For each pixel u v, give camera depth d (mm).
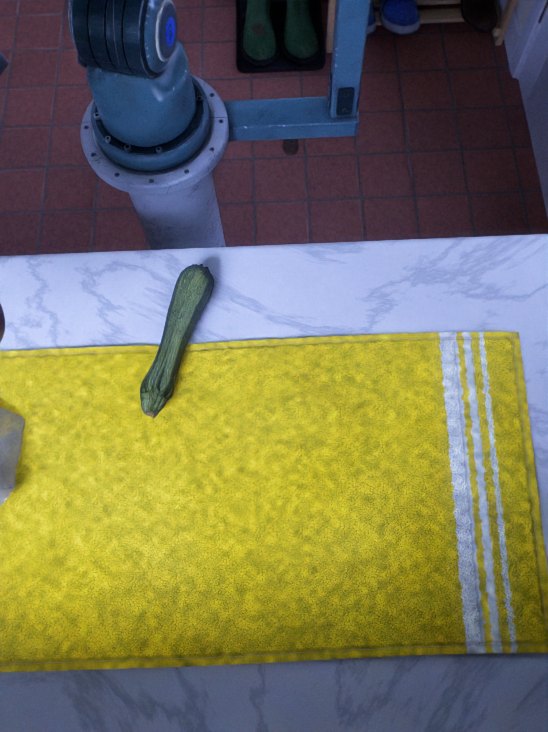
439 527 604
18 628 581
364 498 615
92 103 784
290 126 795
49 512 617
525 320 680
